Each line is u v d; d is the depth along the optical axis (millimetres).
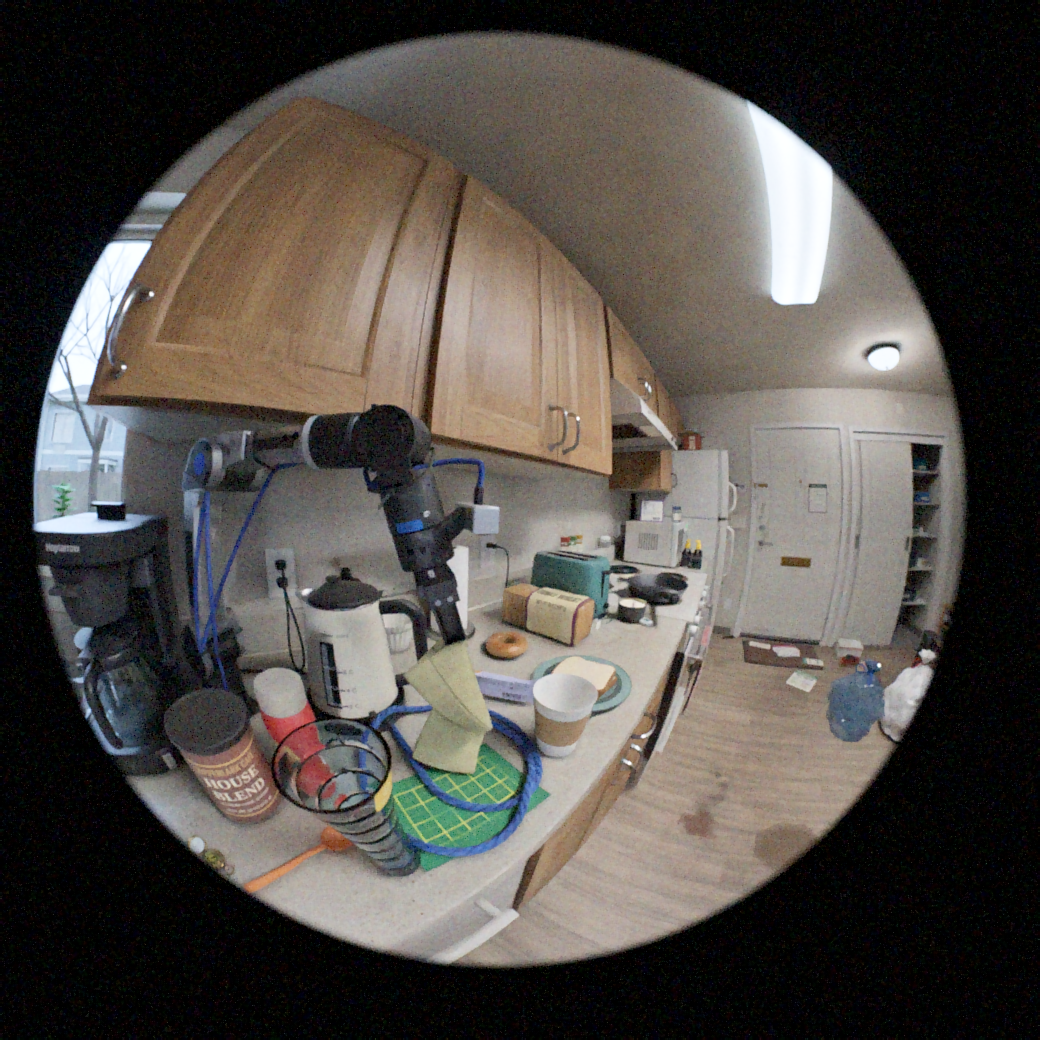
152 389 142
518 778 263
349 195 258
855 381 1087
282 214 198
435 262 421
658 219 689
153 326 124
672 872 294
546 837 177
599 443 867
